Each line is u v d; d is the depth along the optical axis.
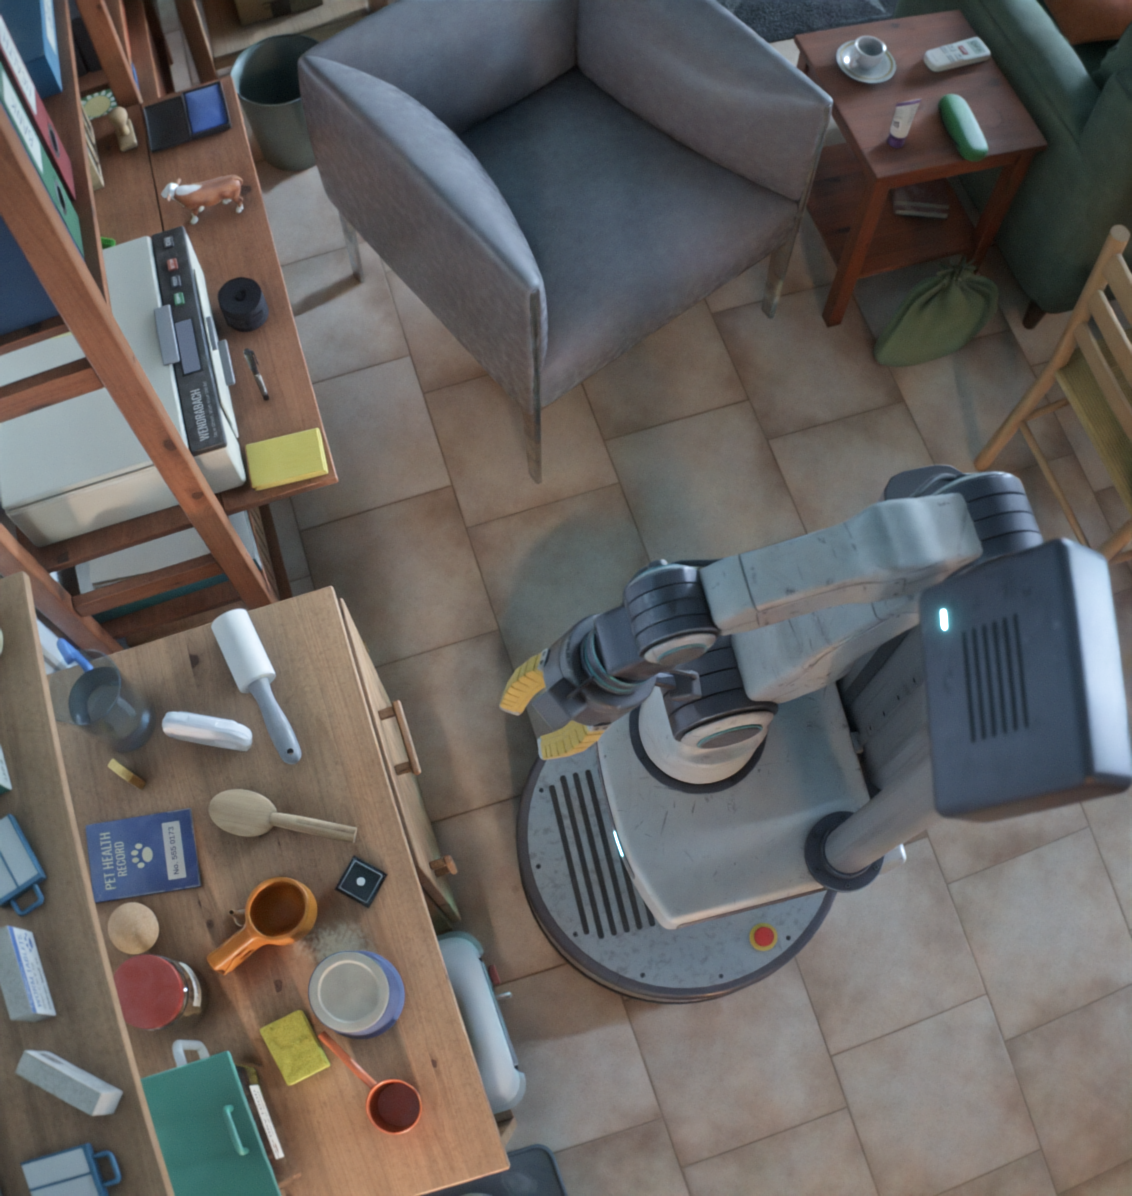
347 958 1.460
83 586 2.024
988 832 2.411
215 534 1.769
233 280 1.865
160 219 1.966
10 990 1.067
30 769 1.197
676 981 2.073
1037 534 0.982
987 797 0.721
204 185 1.903
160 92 2.682
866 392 2.731
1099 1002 2.296
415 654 2.520
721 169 2.370
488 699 2.491
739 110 2.203
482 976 1.990
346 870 1.600
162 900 1.586
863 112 2.306
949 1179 2.185
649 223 2.294
